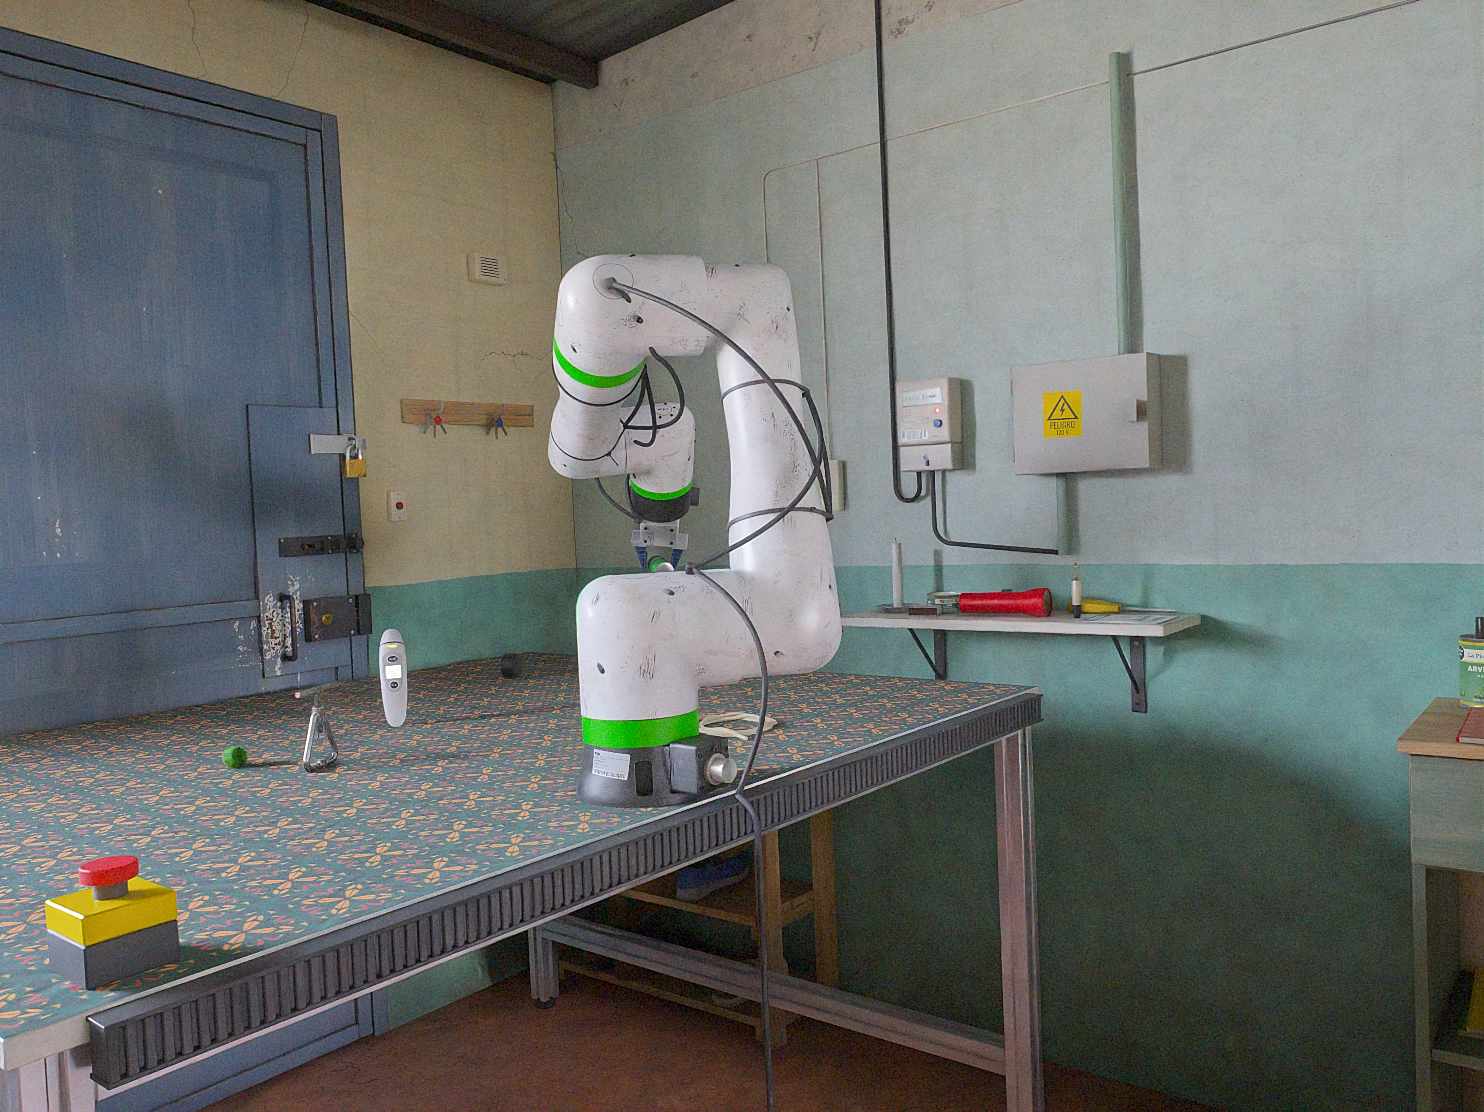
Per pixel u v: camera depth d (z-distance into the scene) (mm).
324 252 2565
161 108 2288
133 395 2244
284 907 1003
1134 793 2250
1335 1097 2060
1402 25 1901
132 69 2244
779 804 1365
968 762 2466
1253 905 2128
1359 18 1938
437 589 2799
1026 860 1952
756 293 1432
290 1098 2383
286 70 2503
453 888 1042
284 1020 884
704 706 1921
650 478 1870
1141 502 2209
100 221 2200
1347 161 1961
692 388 2871
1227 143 2075
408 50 2751
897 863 2587
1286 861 2089
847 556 2622
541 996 2755
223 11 2393
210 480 2362
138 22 2256
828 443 2625
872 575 2584
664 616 1295
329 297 2574
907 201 2475
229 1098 2396
